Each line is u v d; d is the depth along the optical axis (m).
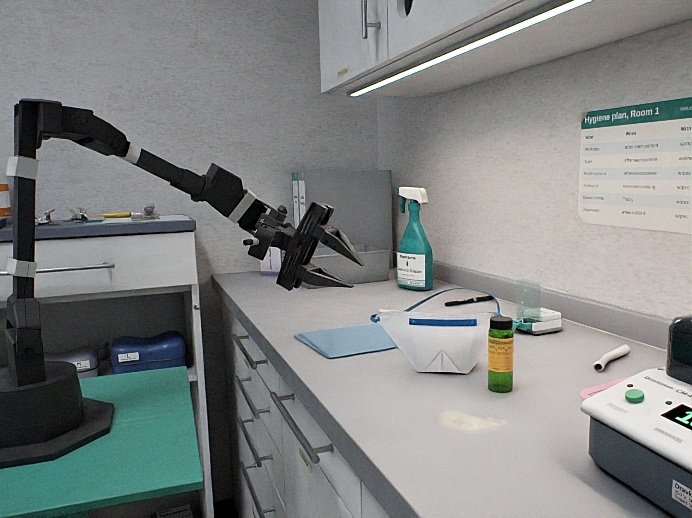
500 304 1.280
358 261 0.874
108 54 1.633
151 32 1.667
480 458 0.582
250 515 1.586
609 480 0.532
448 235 1.564
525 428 0.648
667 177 0.903
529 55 1.075
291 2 1.802
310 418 0.896
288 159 1.861
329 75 1.412
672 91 0.885
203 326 1.828
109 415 0.798
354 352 0.942
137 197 1.709
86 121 0.731
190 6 1.696
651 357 0.883
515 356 0.908
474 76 1.286
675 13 0.812
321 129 1.888
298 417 0.970
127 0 1.633
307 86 1.854
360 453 0.612
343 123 1.913
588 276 1.083
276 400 0.963
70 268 1.315
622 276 1.006
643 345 0.946
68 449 0.706
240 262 1.846
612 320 1.010
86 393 0.911
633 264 0.981
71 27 1.591
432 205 1.636
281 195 1.867
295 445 1.007
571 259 1.123
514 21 0.816
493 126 1.331
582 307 1.077
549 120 1.152
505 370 0.748
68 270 1.315
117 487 0.623
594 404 0.547
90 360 1.473
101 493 0.611
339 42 1.329
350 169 1.943
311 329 1.110
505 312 1.204
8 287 1.308
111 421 0.794
